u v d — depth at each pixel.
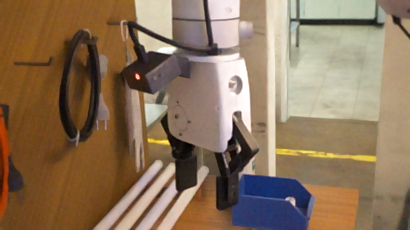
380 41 6.543
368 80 5.158
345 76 5.316
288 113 4.336
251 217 1.211
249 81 2.378
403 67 2.258
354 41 6.617
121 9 1.306
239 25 0.602
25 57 0.967
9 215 0.950
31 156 1.000
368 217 2.934
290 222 1.185
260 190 1.297
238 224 1.228
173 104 0.642
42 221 1.045
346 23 7.483
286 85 4.238
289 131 4.106
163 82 0.557
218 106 0.589
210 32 0.566
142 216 1.291
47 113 1.040
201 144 0.621
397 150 2.381
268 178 1.280
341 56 6.011
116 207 1.253
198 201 1.340
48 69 1.035
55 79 1.059
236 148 0.624
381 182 2.452
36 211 1.025
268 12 2.272
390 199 2.465
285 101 4.238
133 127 1.280
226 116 0.590
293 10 7.581
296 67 5.705
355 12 7.339
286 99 4.277
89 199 1.212
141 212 1.252
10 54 0.928
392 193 2.453
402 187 2.430
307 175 3.424
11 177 0.836
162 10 4.282
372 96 4.732
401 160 2.390
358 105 4.543
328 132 4.047
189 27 0.578
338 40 6.712
